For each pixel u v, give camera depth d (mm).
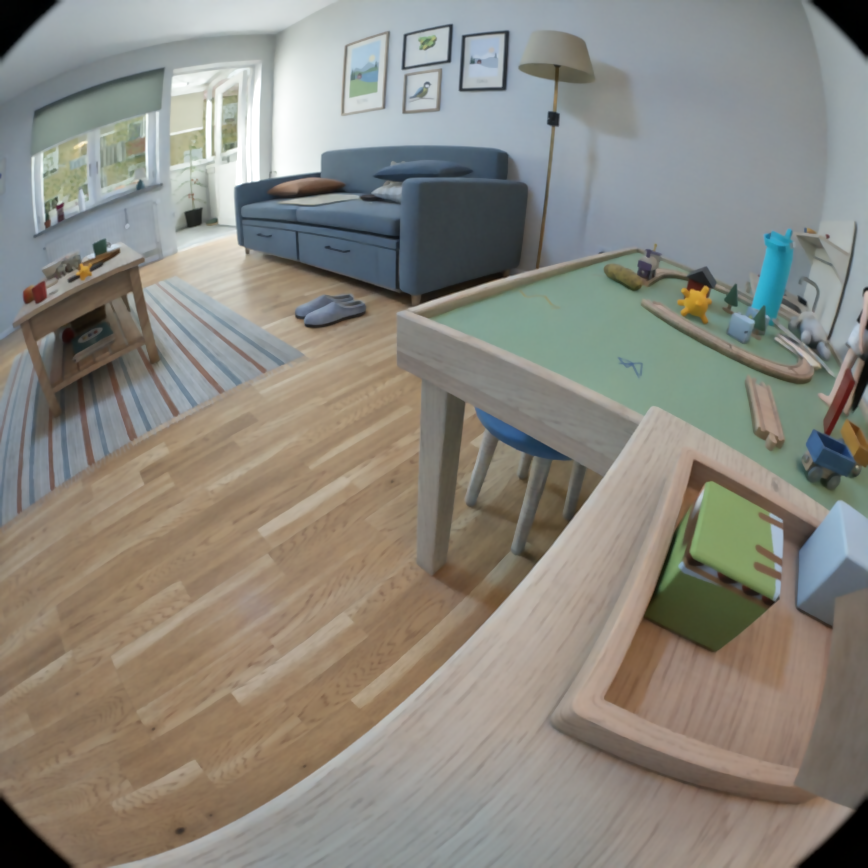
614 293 643
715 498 118
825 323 775
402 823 71
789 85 599
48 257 1978
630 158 1487
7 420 1009
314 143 2878
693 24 730
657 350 466
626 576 146
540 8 1173
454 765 89
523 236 2150
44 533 668
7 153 956
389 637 647
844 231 591
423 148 2077
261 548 774
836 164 591
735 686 94
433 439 555
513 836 67
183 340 1527
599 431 345
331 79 2360
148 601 620
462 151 1926
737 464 203
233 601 665
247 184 2411
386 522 858
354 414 1156
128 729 386
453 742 96
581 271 739
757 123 896
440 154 2023
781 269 599
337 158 2570
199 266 2596
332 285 2062
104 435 1000
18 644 394
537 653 122
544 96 1564
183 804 306
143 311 1231
